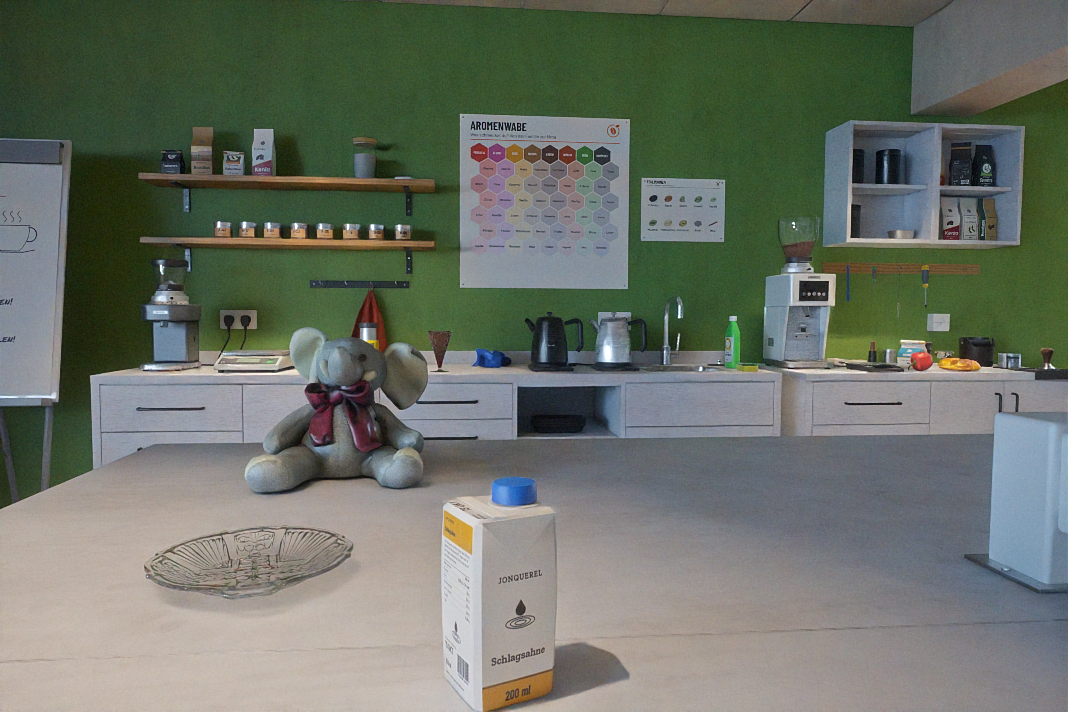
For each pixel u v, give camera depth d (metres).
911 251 3.574
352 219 3.302
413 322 3.356
